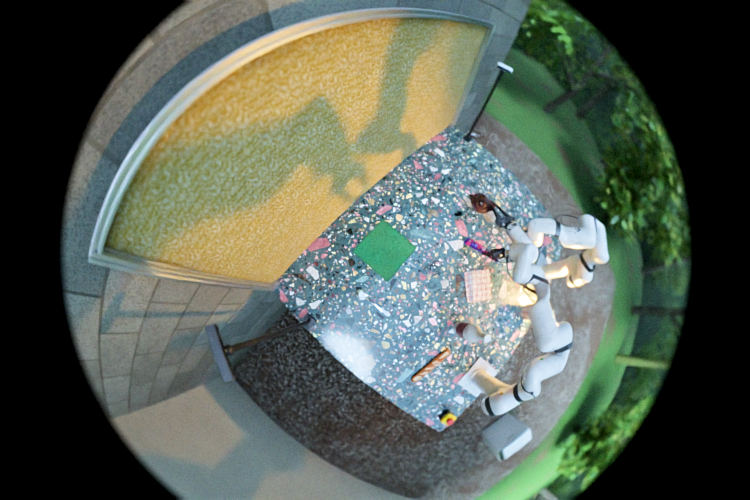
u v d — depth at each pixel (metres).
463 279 0.921
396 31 0.269
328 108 0.400
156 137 0.109
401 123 0.722
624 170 0.917
